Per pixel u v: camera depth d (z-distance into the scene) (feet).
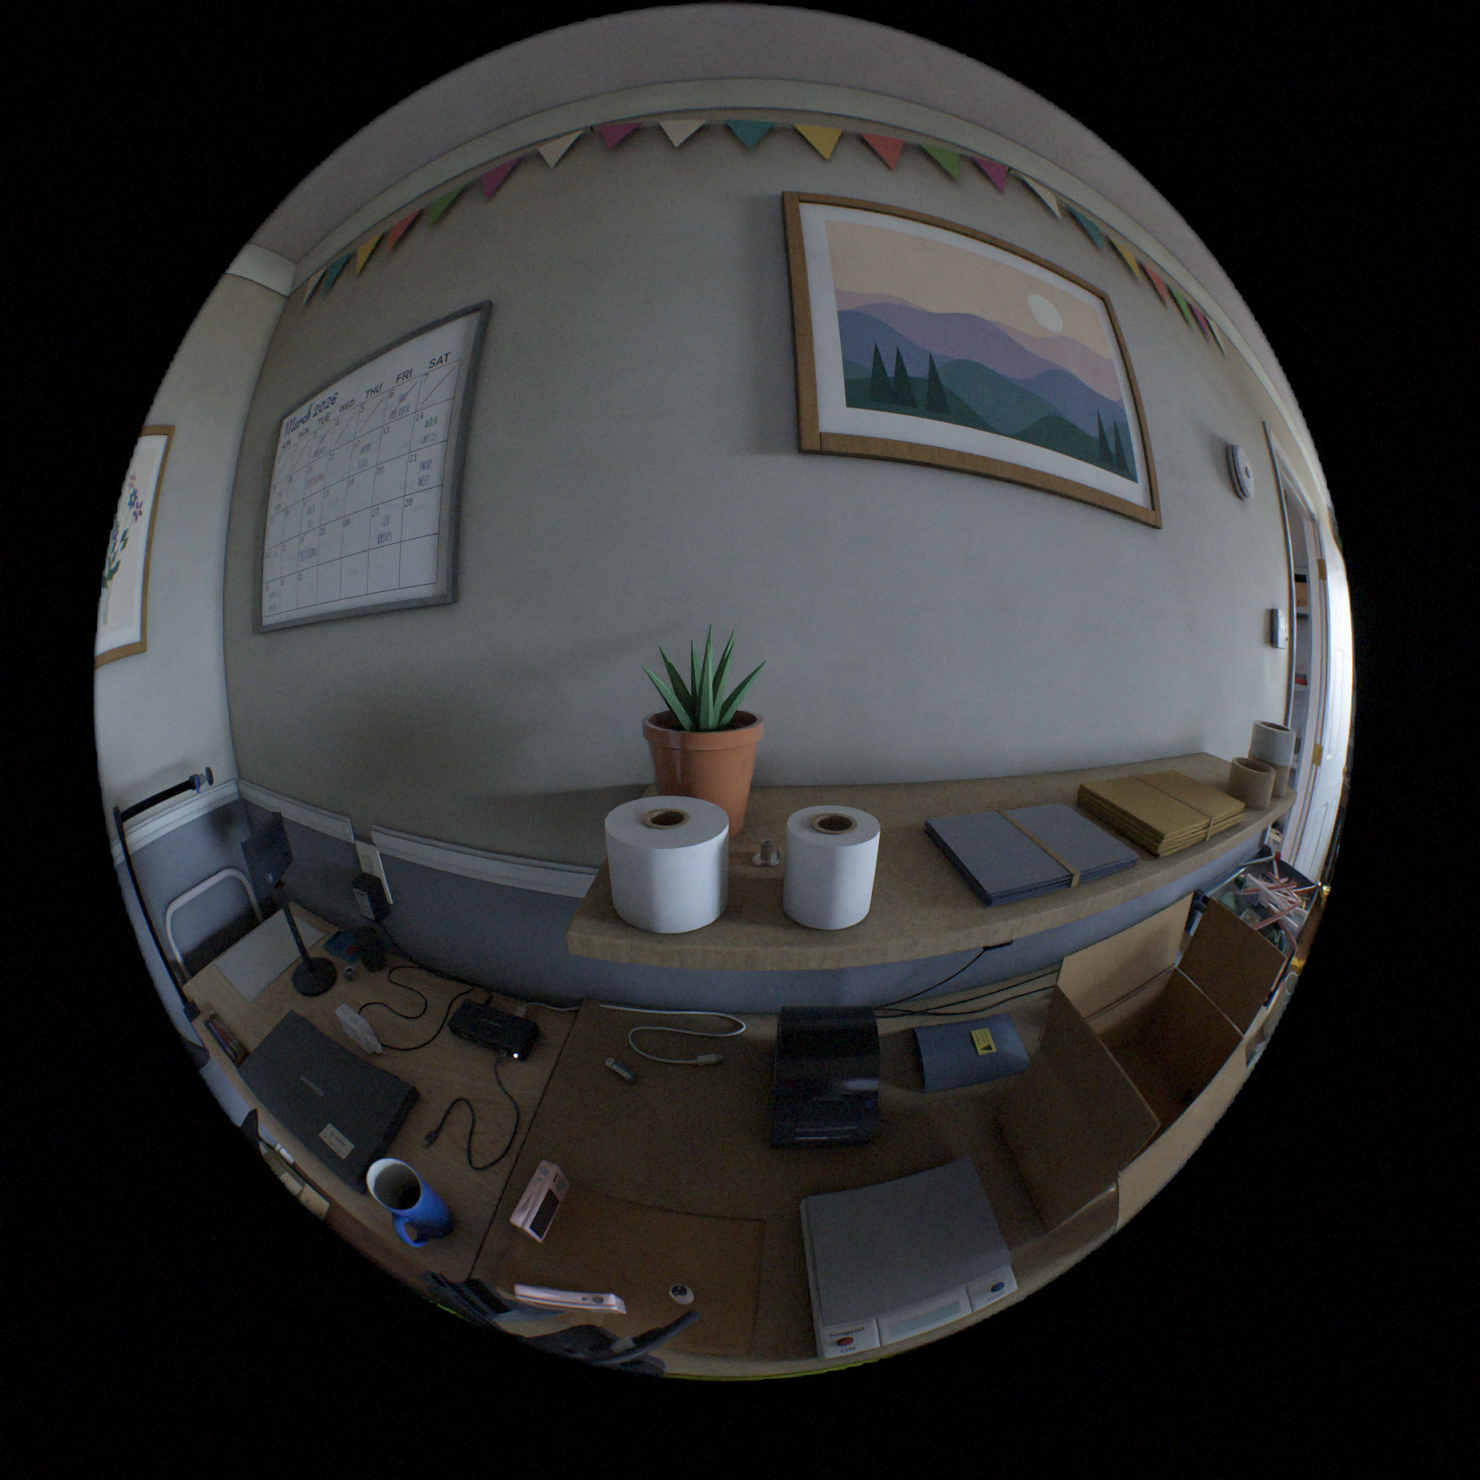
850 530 1.675
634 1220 0.831
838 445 1.579
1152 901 1.848
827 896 0.889
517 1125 1.240
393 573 1.753
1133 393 1.388
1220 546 1.486
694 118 1.286
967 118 0.909
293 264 1.165
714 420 1.636
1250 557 1.445
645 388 1.625
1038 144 0.787
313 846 2.075
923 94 0.830
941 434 1.565
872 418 1.576
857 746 1.791
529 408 1.650
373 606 1.756
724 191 1.421
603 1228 0.773
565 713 1.829
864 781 1.809
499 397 1.644
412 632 1.817
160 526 0.917
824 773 1.812
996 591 1.671
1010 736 1.753
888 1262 0.538
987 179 1.234
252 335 1.238
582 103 1.099
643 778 1.850
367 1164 0.636
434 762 1.901
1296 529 2.034
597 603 1.760
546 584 1.758
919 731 1.770
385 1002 1.697
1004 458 1.557
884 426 1.577
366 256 1.421
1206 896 1.590
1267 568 1.420
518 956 2.038
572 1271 0.549
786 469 1.653
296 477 1.695
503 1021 1.777
